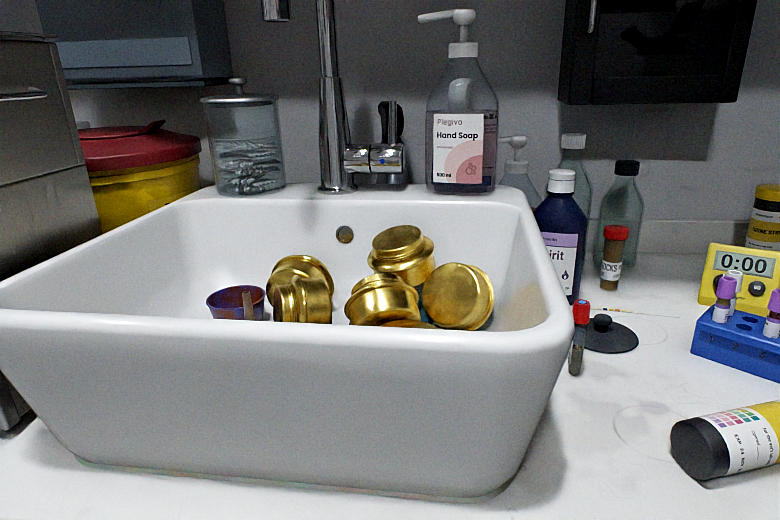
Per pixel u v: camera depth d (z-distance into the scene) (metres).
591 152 0.795
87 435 0.382
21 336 0.334
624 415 0.451
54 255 0.483
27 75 0.449
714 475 0.363
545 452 0.411
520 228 0.513
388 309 0.457
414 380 0.305
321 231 0.608
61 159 0.489
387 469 0.354
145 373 0.335
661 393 0.479
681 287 0.698
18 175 0.443
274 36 0.801
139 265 0.528
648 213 0.816
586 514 0.354
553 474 0.389
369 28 0.776
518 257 0.490
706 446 0.362
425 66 0.785
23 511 0.369
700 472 0.371
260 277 0.626
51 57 0.474
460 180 0.588
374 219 0.596
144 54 0.729
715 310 0.523
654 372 0.511
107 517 0.362
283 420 0.341
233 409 0.343
